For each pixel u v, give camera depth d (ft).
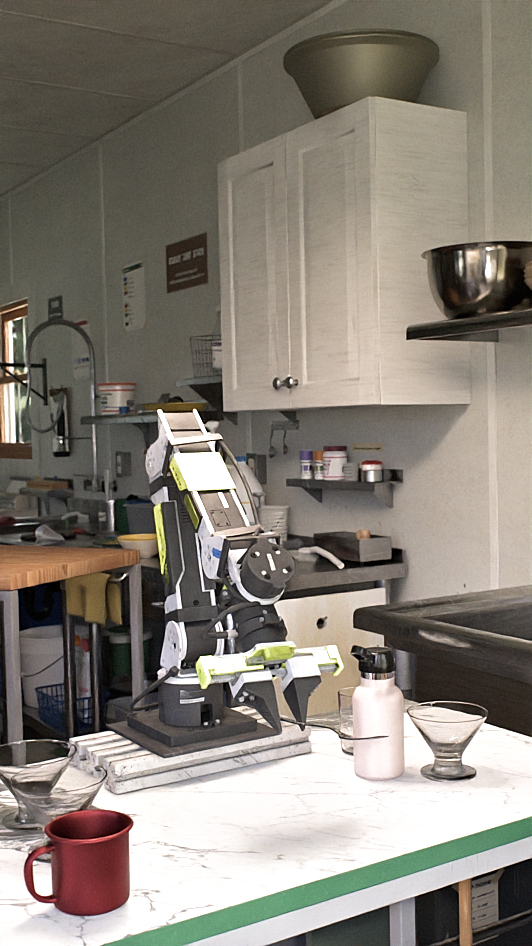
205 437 5.061
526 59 8.727
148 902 3.641
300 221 9.689
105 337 15.918
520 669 6.030
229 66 12.618
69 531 14.876
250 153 10.343
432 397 9.202
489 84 9.069
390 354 8.952
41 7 10.895
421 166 9.079
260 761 5.115
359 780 4.840
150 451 5.246
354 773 4.938
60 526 16.141
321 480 10.831
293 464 11.854
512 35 8.845
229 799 4.632
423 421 9.987
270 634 4.360
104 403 14.539
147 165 14.553
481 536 9.401
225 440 13.091
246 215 10.459
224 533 4.621
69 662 12.163
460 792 4.652
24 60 12.435
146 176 14.592
